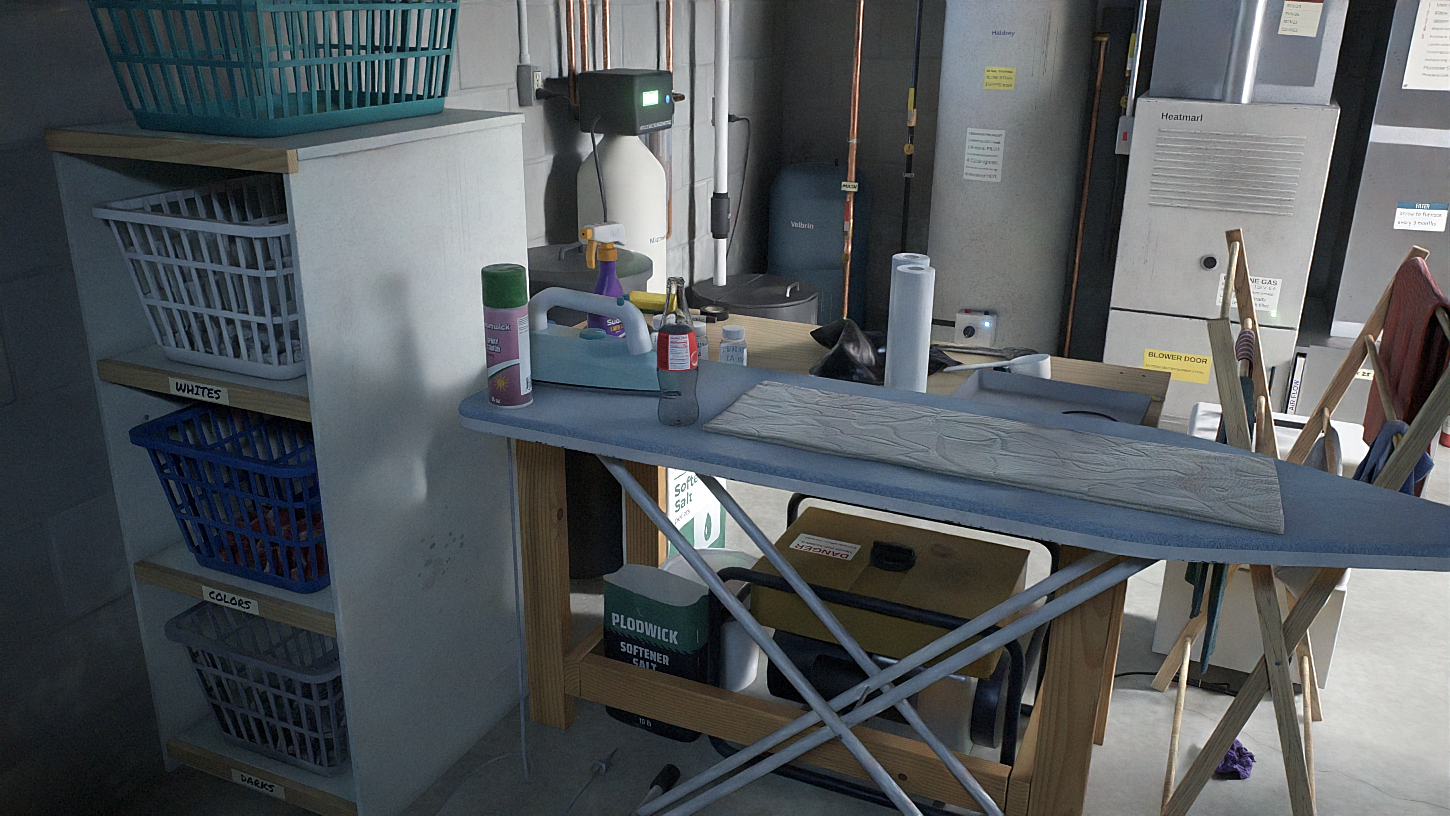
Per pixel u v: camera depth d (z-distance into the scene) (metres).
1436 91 3.286
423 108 2.079
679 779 2.263
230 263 2.113
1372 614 2.905
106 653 2.098
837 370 2.083
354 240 1.811
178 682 2.246
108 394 2.006
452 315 2.072
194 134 1.799
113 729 2.138
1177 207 3.494
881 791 2.203
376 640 2.013
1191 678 2.622
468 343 2.129
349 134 1.826
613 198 3.132
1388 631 2.829
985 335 3.991
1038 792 1.984
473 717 2.338
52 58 1.834
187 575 2.068
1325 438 2.098
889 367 1.975
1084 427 1.655
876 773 1.709
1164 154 3.464
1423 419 1.568
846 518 2.446
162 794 2.201
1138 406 1.938
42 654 1.978
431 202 1.970
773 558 1.869
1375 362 2.010
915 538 2.361
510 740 2.373
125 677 2.144
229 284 1.825
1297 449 2.290
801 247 4.410
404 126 1.937
